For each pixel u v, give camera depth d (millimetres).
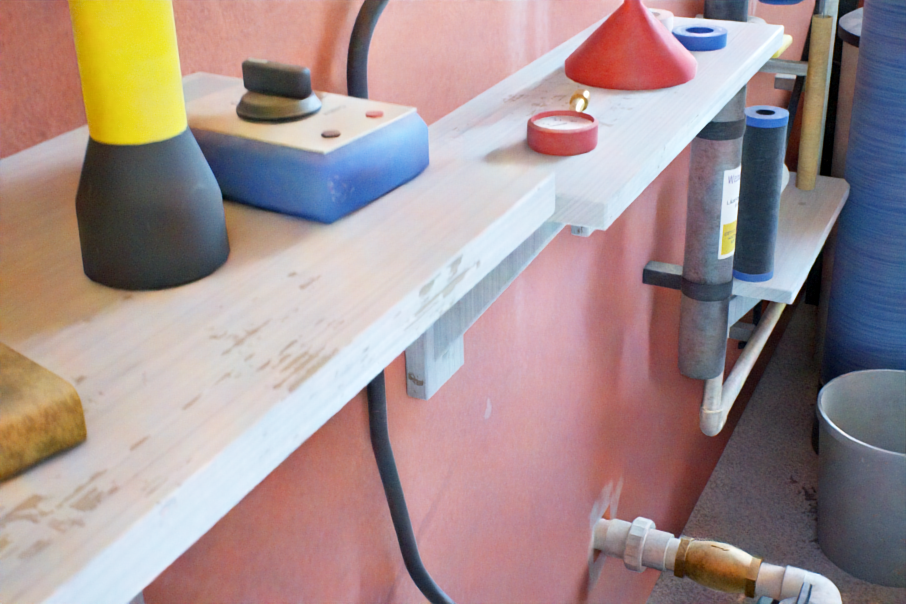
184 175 411
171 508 305
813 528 2095
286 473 837
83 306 407
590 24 1245
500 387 1184
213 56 685
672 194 1658
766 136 1633
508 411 1215
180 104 411
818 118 2003
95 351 376
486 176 514
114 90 394
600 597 1667
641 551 1558
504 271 915
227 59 698
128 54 390
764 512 2141
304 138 470
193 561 752
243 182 477
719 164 1460
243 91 534
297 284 418
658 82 1017
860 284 2095
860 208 2054
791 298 1700
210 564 769
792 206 1990
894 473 1841
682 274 1562
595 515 1572
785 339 2735
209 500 320
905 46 1900
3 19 543
